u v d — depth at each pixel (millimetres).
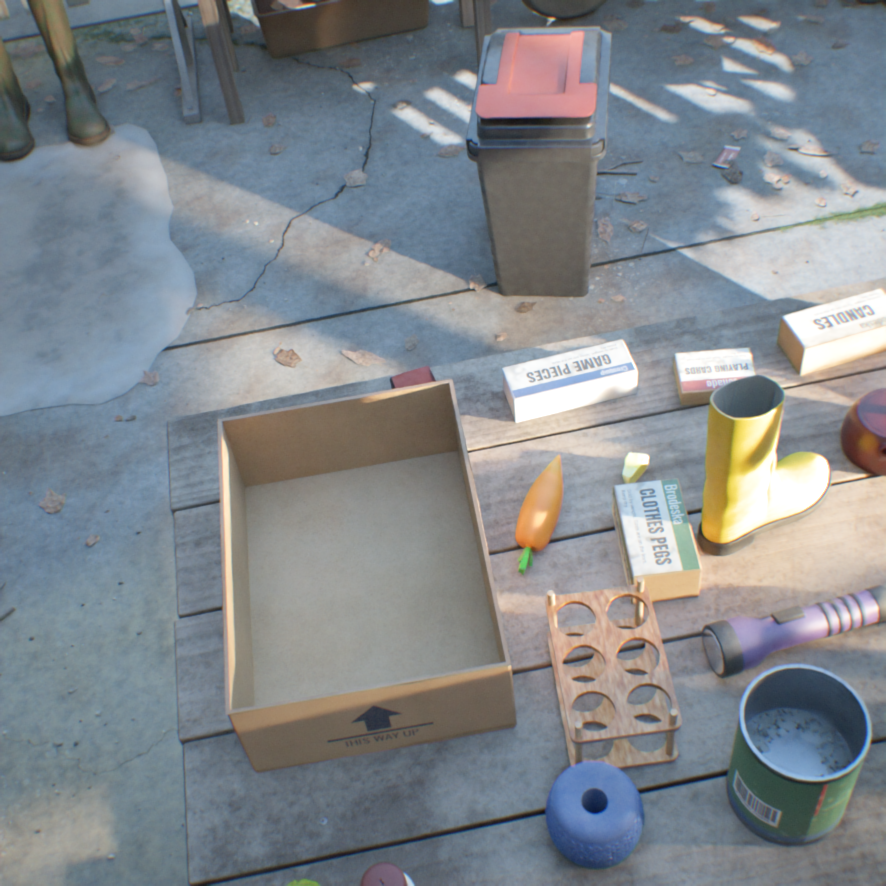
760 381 1158
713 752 1138
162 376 2685
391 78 3356
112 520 2432
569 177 2429
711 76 3208
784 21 3340
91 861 1972
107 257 2971
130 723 2129
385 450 1387
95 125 3267
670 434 1393
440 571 1298
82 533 2419
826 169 2912
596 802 1082
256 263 2903
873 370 1430
